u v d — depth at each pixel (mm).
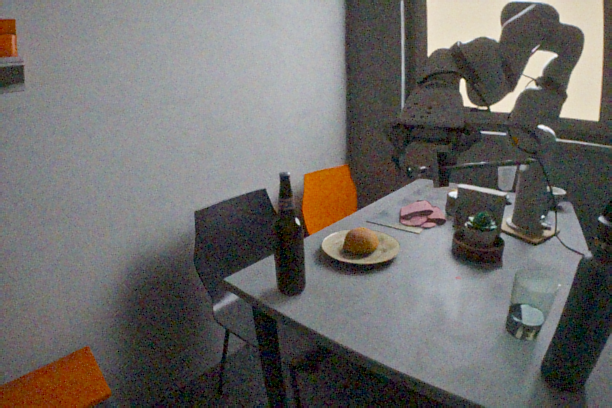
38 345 660
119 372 886
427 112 439
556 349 319
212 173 1121
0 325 570
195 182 1068
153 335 995
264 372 720
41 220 659
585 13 978
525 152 706
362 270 668
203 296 1167
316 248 781
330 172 1546
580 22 1005
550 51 613
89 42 677
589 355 280
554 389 312
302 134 1495
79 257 760
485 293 551
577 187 1122
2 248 575
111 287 853
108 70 743
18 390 507
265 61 1223
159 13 822
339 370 1242
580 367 288
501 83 513
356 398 1091
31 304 645
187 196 1050
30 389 521
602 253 269
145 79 843
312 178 1441
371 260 689
